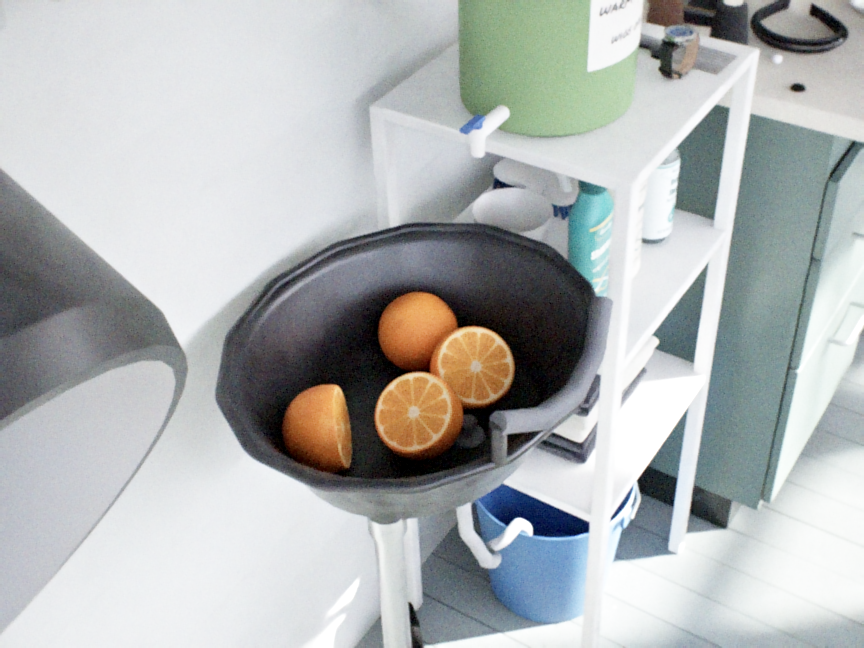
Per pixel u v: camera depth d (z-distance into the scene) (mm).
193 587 1573
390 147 1520
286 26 1345
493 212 1733
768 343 1920
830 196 1718
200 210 1332
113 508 1363
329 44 1433
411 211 1733
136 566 1452
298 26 1362
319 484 1179
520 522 1890
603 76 1371
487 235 1506
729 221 1723
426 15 1588
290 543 1757
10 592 631
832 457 2362
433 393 1341
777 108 1669
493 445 1177
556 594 2011
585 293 1404
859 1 1879
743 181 1778
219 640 1668
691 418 1978
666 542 2210
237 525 1603
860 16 1853
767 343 1921
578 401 1242
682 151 1808
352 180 1575
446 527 2235
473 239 1508
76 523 623
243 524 1631
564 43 1327
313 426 1299
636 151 1380
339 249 1491
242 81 1322
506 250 1493
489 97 1402
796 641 2034
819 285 1826
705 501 2219
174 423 1414
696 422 1977
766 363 1945
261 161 1398
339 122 1504
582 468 1761
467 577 2164
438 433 1322
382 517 1296
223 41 1267
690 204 1854
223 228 1371
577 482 1740
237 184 1373
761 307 1888
